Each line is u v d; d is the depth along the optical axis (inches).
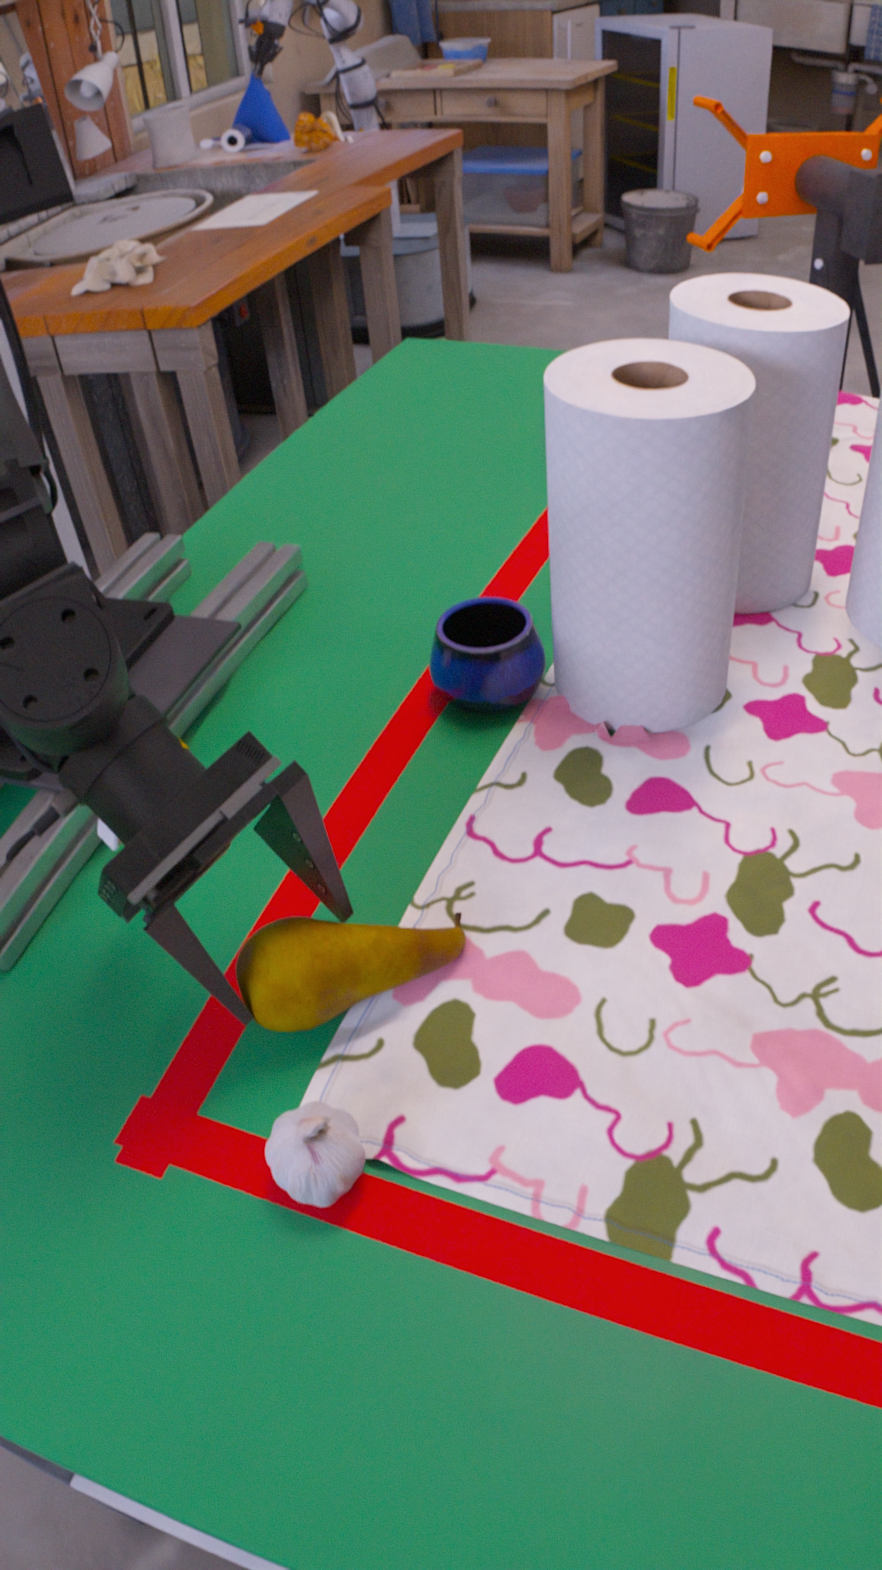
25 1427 19.67
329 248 75.95
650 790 27.97
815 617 32.01
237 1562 41.04
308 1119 20.91
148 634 28.27
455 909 25.92
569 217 121.26
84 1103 23.25
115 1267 21.38
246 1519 19.04
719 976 25.06
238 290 62.31
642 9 144.45
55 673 16.10
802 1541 19.09
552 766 28.38
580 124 142.85
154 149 82.26
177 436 69.35
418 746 28.79
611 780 28.14
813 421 26.78
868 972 25.21
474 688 28.06
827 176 61.40
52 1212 21.94
